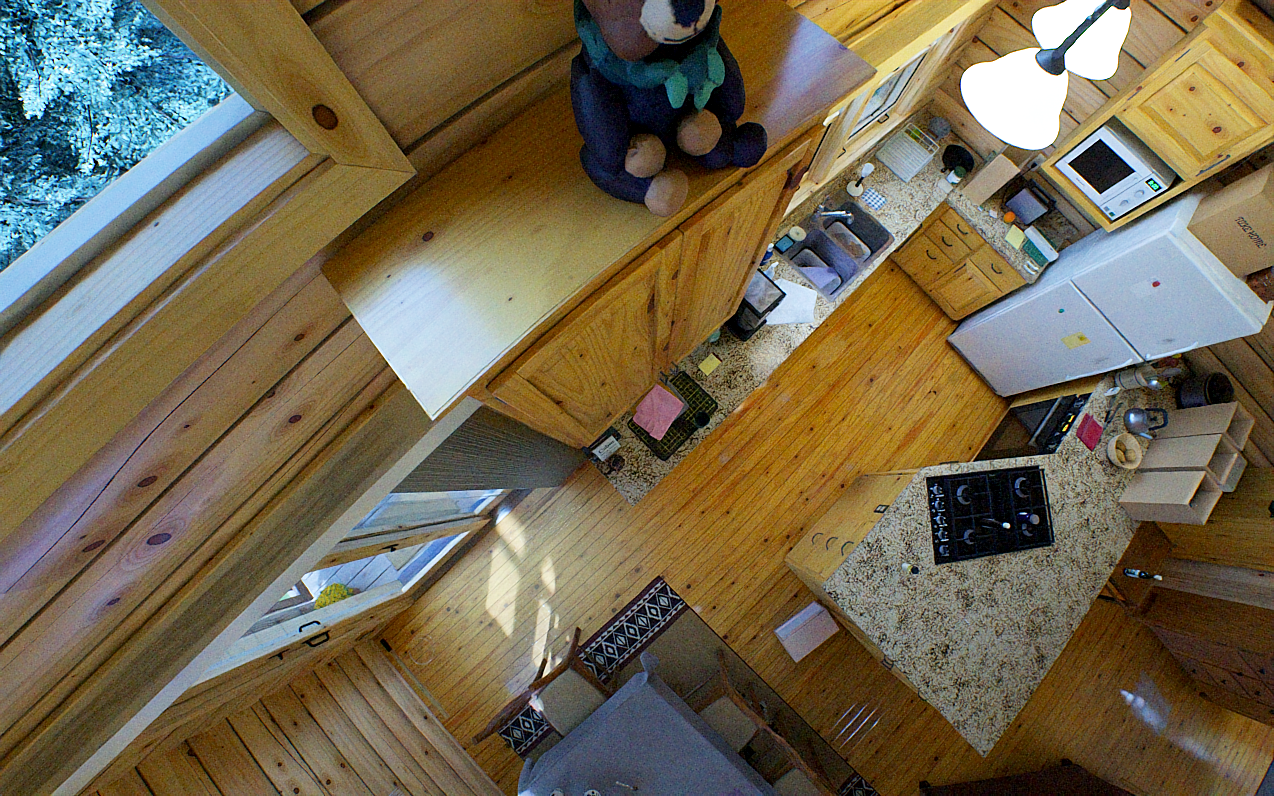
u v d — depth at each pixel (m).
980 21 1.850
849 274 2.365
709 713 2.179
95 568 0.555
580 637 2.709
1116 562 2.008
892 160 2.426
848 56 0.606
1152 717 2.680
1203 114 1.317
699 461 2.954
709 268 0.908
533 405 0.759
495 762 2.524
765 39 0.605
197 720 1.312
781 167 0.710
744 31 0.607
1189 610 2.514
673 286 0.822
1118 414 2.176
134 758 1.130
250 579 0.756
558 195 0.532
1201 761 2.618
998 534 2.011
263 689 1.652
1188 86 1.300
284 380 0.619
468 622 2.695
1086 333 2.129
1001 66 0.860
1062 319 2.200
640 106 0.424
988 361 2.909
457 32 0.408
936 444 3.036
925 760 2.602
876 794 2.546
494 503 2.747
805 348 3.132
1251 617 2.181
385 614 2.372
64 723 0.679
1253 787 2.581
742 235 0.886
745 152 0.511
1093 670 2.743
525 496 2.868
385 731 2.173
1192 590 2.565
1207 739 2.651
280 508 0.785
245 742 1.563
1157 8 1.426
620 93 0.401
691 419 2.072
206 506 0.645
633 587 2.785
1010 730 2.650
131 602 0.657
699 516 2.886
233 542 0.758
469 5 0.395
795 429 3.017
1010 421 2.778
